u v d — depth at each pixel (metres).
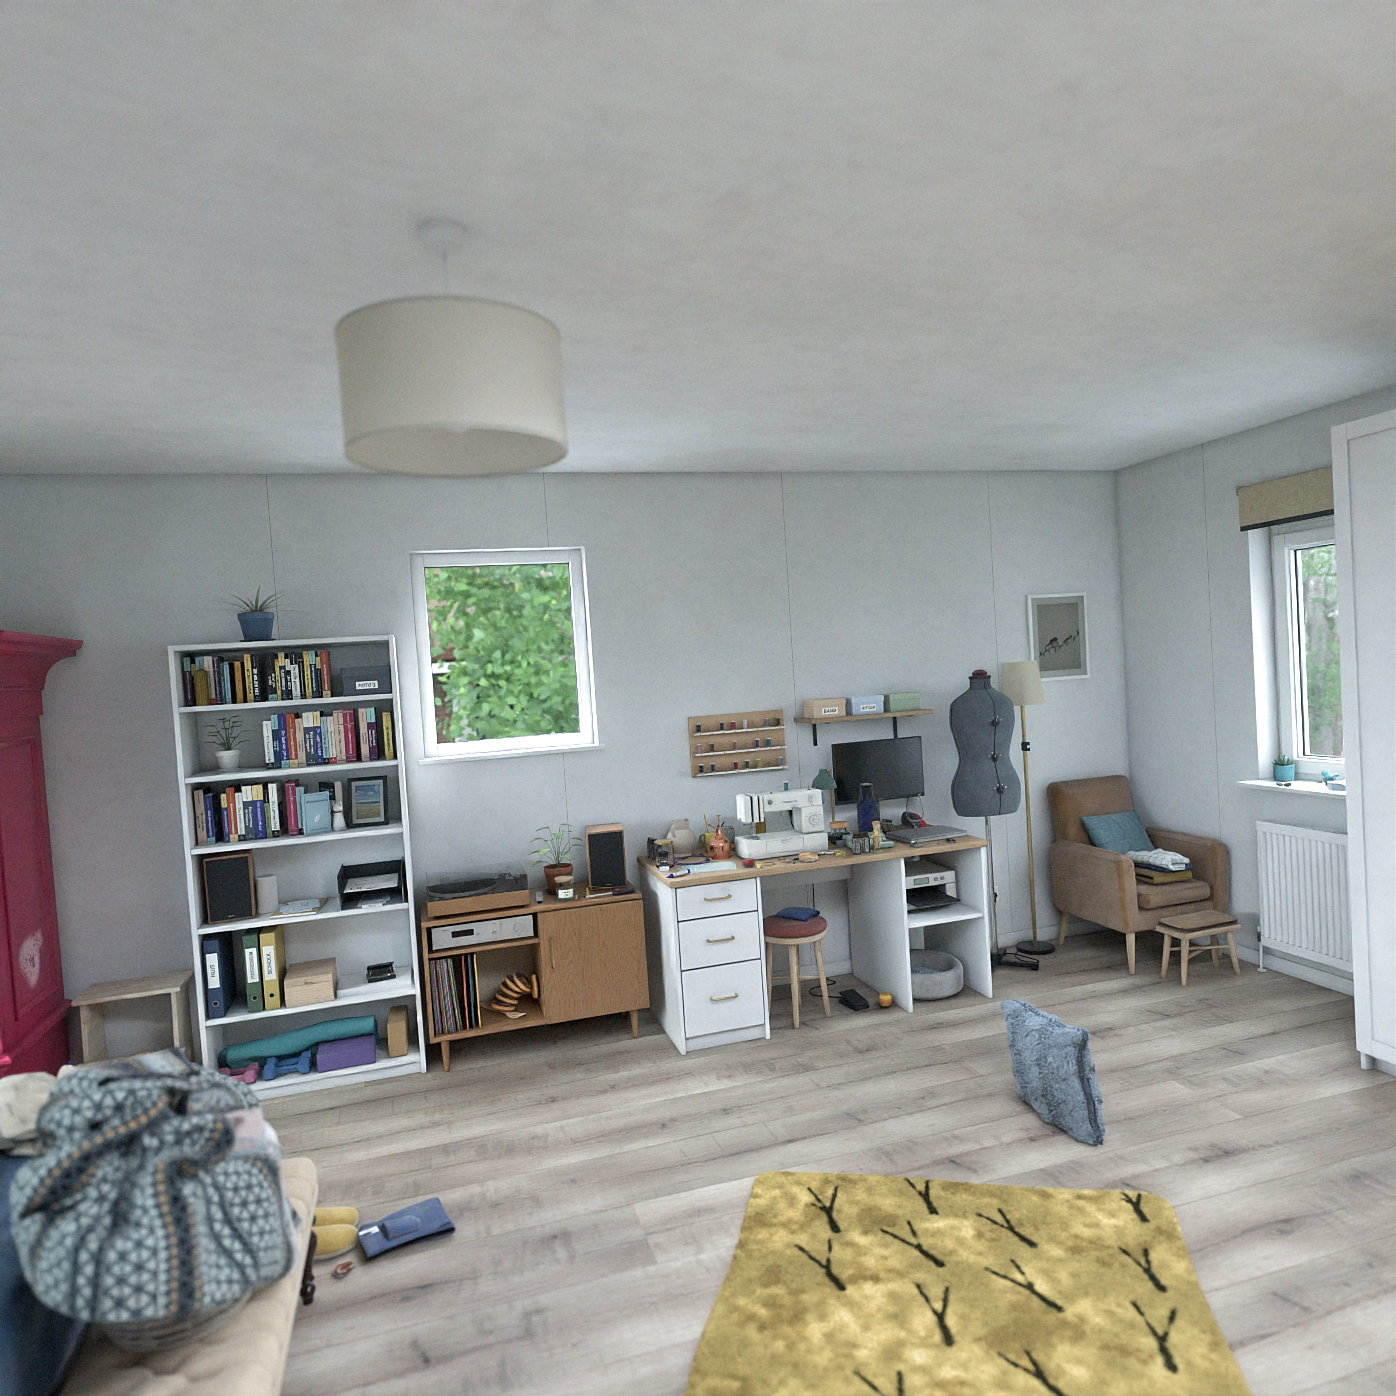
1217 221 2.219
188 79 1.473
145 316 2.364
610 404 3.405
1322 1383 2.068
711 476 4.709
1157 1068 3.631
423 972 4.348
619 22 1.407
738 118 1.674
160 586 4.016
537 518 4.466
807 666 4.872
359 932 4.243
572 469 4.439
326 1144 3.455
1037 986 4.586
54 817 3.917
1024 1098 3.405
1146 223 2.205
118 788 3.982
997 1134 3.216
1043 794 5.292
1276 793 4.525
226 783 4.079
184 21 1.346
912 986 4.493
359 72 1.482
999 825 5.213
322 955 4.200
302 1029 4.044
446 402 1.803
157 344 2.554
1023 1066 3.301
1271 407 4.109
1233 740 4.742
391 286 2.282
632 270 2.280
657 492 4.631
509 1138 3.410
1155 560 5.149
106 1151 1.698
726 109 1.645
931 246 2.254
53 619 3.905
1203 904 4.773
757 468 4.690
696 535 4.691
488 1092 3.803
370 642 4.110
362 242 2.047
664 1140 3.323
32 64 1.415
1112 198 2.069
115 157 1.670
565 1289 2.551
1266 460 4.446
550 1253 2.714
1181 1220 2.677
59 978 3.880
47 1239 1.661
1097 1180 2.903
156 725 4.020
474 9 1.360
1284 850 4.398
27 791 3.706
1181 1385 2.070
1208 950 4.947
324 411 3.264
